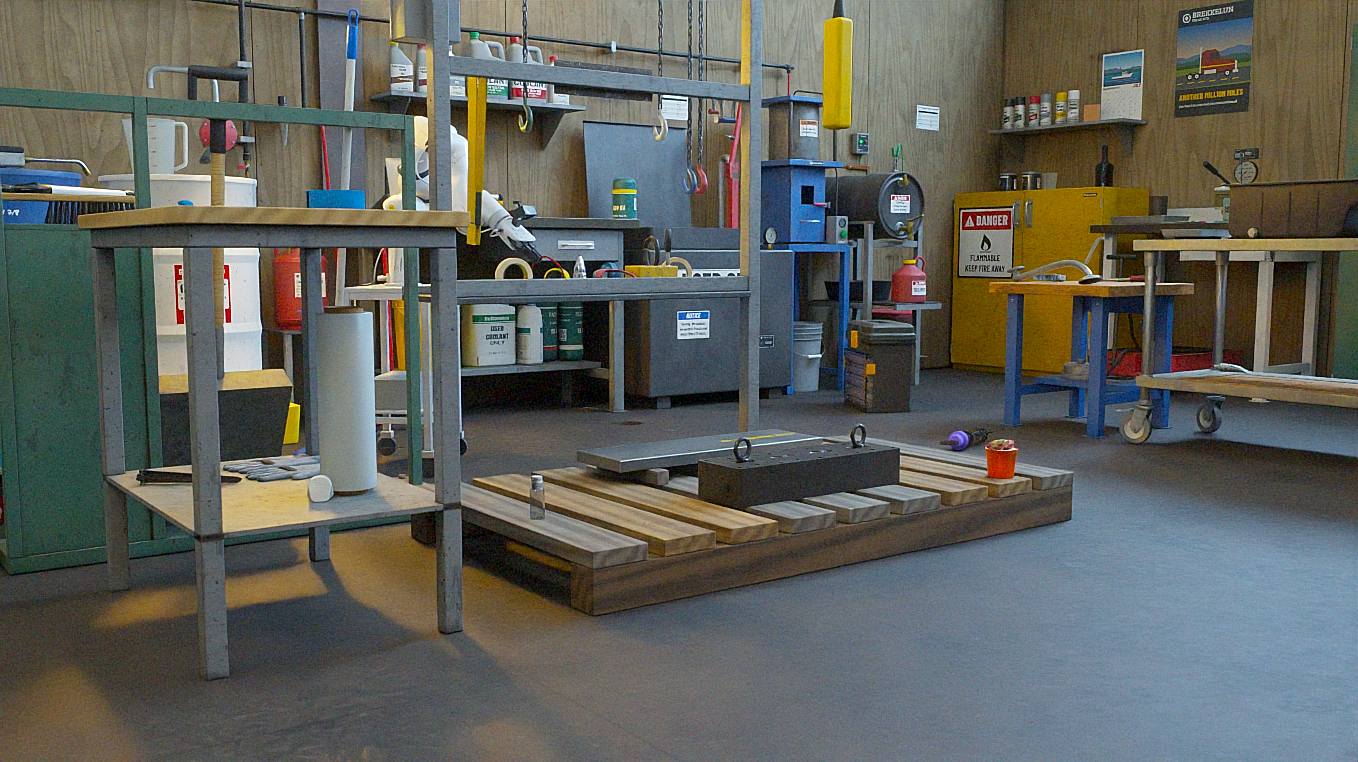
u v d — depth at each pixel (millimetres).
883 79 7570
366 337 2518
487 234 5824
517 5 6075
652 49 6497
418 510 2423
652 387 5946
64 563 2990
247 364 4867
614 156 6381
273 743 1934
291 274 5230
